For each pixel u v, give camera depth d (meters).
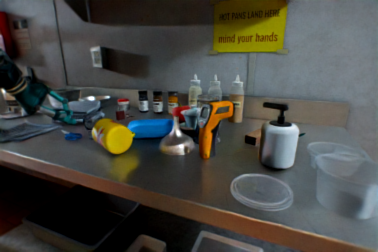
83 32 1.270
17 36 1.511
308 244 0.337
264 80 0.945
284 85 0.918
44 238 1.087
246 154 0.615
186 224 1.241
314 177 0.491
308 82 0.879
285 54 0.884
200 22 0.985
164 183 0.471
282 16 0.848
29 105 0.598
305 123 0.910
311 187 0.452
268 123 0.530
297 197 0.419
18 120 0.977
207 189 0.448
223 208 0.390
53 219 1.252
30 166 0.607
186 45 1.042
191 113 0.778
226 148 0.658
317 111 0.879
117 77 1.261
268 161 0.521
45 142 0.709
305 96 0.898
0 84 0.560
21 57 1.562
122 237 1.129
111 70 1.265
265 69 0.931
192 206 0.410
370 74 0.790
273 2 0.847
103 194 1.336
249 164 0.556
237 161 0.573
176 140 0.623
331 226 0.344
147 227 1.219
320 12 0.799
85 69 1.344
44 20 1.369
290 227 0.344
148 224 1.242
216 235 1.131
